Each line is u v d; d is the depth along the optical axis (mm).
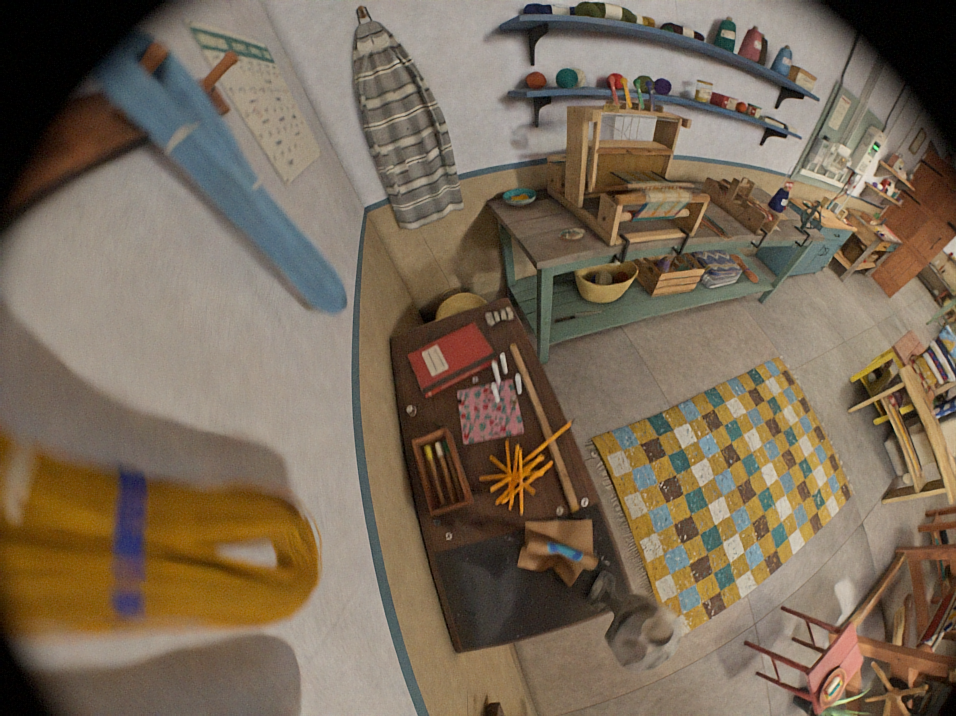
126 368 100
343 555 322
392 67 431
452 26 347
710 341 1467
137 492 66
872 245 931
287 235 227
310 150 460
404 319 1197
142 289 111
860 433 982
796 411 1169
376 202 951
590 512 567
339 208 651
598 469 1294
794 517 956
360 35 289
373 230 1032
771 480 1070
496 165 938
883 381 946
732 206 844
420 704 292
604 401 1425
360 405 541
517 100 661
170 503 84
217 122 97
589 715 811
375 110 558
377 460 540
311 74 367
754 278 1353
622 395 1422
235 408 220
